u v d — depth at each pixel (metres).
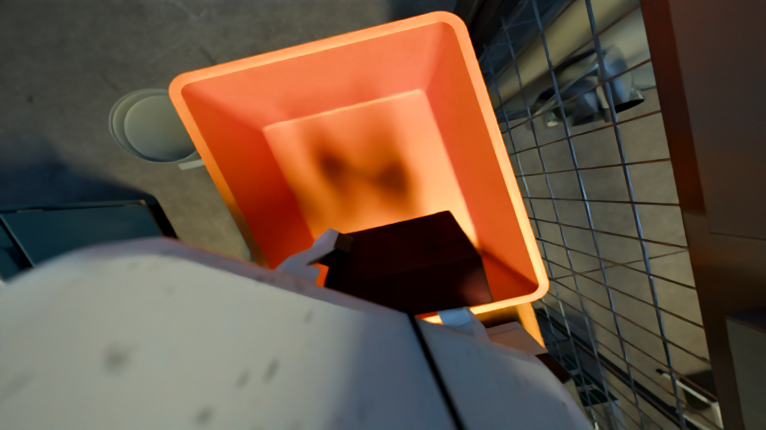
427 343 0.075
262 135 0.329
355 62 0.234
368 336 0.063
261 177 0.283
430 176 0.348
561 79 0.508
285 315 0.054
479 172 0.269
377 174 0.346
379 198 0.351
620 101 0.442
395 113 0.334
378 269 0.099
